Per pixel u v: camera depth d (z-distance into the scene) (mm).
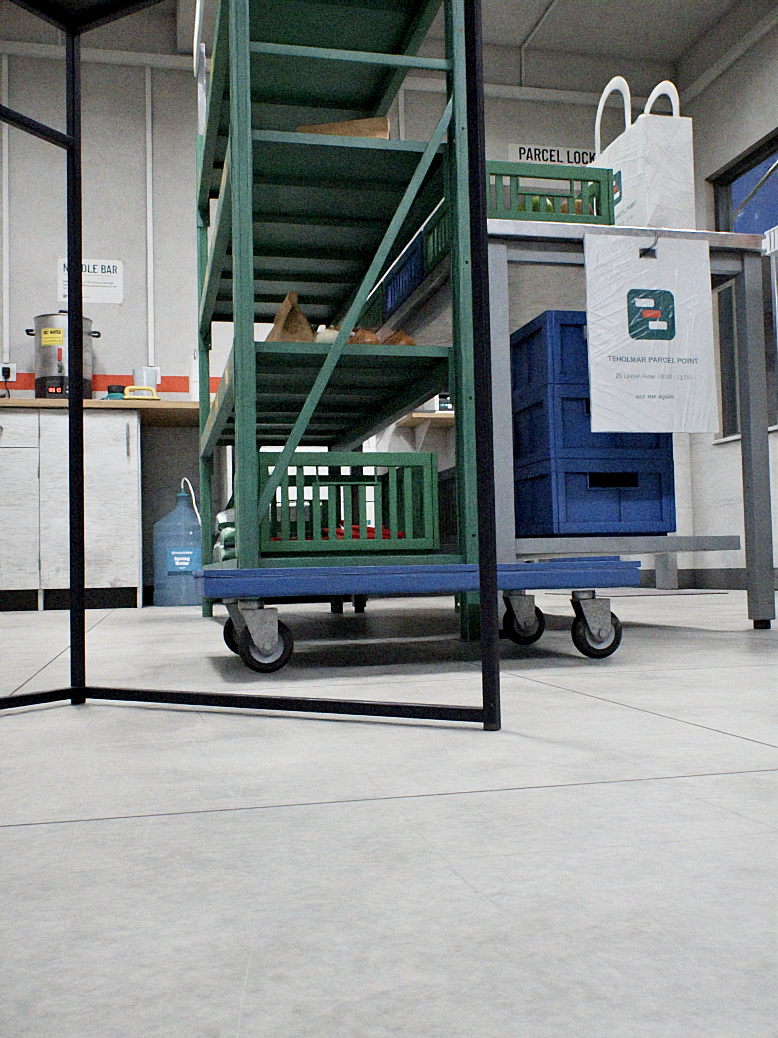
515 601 1750
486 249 859
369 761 714
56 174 4855
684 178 2128
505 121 5380
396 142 1961
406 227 2312
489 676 837
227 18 2151
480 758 716
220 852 488
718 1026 293
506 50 5403
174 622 2914
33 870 465
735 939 361
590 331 1928
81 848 501
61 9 1091
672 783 620
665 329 1961
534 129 5415
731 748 733
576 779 638
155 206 4951
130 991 327
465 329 1908
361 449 3337
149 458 4857
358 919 390
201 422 3236
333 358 1859
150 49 4985
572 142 5460
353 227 2405
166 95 4991
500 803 577
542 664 1402
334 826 534
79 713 1001
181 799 606
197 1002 317
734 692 1051
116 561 4289
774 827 512
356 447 3333
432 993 320
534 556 2398
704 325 1980
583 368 2062
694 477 5474
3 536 4194
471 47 863
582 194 2030
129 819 559
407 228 2307
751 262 2082
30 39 4861
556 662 1427
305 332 2314
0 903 419
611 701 1002
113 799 610
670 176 2123
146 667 1491
